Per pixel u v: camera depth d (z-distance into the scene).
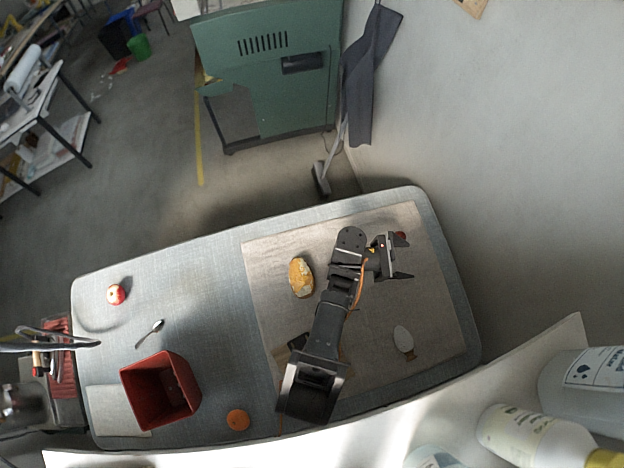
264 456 0.293
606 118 0.286
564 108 0.370
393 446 0.296
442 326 0.823
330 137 2.111
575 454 0.140
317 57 1.350
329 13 1.035
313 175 1.981
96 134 2.217
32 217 1.949
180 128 2.172
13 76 0.991
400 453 0.293
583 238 0.420
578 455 0.137
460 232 0.927
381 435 0.301
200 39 0.993
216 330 0.821
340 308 0.513
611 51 0.217
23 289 1.731
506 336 0.761
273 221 0.924
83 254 1.832
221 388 0.770
